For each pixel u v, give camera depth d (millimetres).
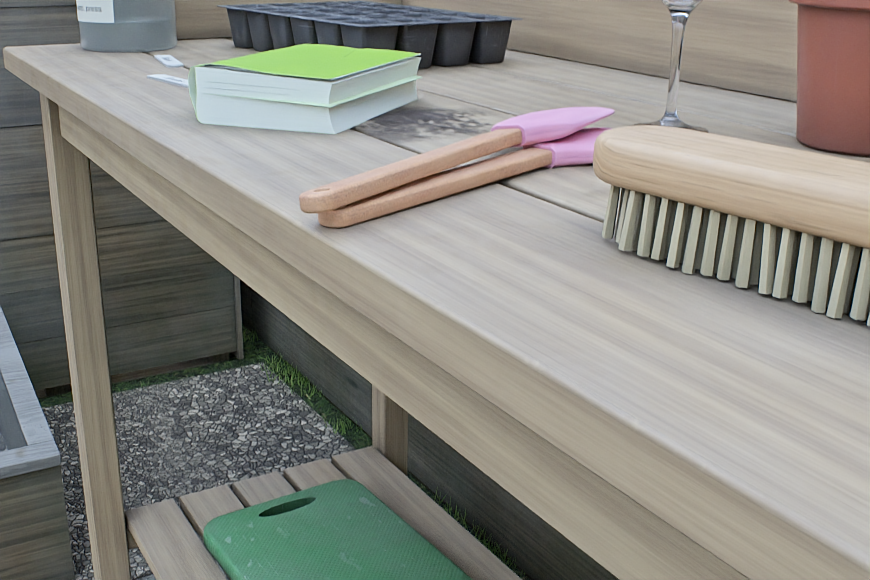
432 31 1060
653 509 300
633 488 306
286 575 1264
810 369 341
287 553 1309
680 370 338
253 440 2071
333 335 597
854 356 352
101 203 2167
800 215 385
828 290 394
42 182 2089
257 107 734
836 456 283
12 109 2015
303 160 636
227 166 617
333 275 473
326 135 716
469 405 473
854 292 394
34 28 1992
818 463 279
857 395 321
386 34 1027
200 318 2370
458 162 563
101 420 1354
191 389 2295
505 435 449
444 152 556
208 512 1448
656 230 443
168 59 1102
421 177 536
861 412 310
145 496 1857
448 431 494
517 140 614
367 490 1462
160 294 2300
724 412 309
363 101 772
